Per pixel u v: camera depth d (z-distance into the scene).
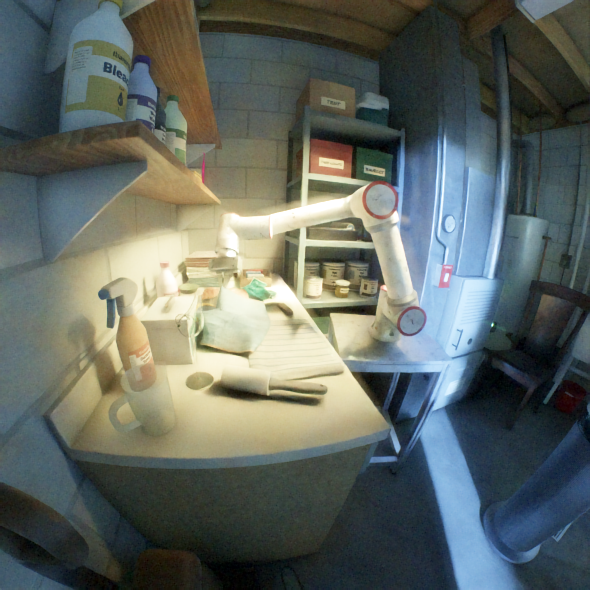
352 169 1.161
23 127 0.177
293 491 0.382
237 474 0.329
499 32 0.623
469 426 1.198
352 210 0.772
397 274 0.693
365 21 0.958
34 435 0.201
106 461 0.269
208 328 0.611
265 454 0.317
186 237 1.345
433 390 0.783
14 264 0.205
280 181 1.396
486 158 1.619
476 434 1.120
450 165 0.922
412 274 1.186
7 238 0.189
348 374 0.528
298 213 0.799
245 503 0.371
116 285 0.354
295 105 1.249
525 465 0.799
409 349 0.827
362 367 0.776
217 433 0.349
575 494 0.306
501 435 1.057
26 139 0.189
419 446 1.125
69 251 0.329
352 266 1.461
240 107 1.194
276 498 0.382
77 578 0.116
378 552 0.597
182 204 1.063
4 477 0.131
